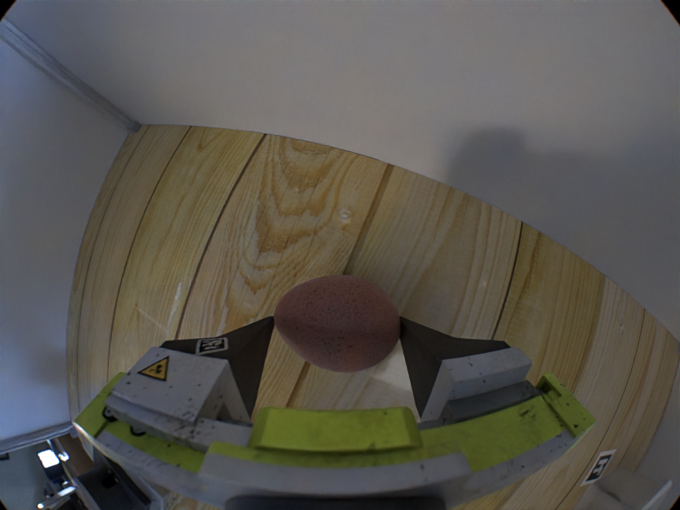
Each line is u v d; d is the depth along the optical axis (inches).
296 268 6.74
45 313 6.69
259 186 7.37
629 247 3.14
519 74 2.11
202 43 3.44
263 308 6.68
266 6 2.39
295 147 7.44
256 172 7.49
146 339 7.17
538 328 5.39
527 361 2.36
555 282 5.50
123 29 2.35
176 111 7.42
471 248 6.14
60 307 7.99
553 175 3.57
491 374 2.31
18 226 4.14
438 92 3.44
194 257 7.33
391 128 5.18
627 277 4.05
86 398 7.45
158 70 4.53
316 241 6.78
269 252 6.93
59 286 7.83
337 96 4.70
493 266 5.95
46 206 5.88
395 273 6.34
